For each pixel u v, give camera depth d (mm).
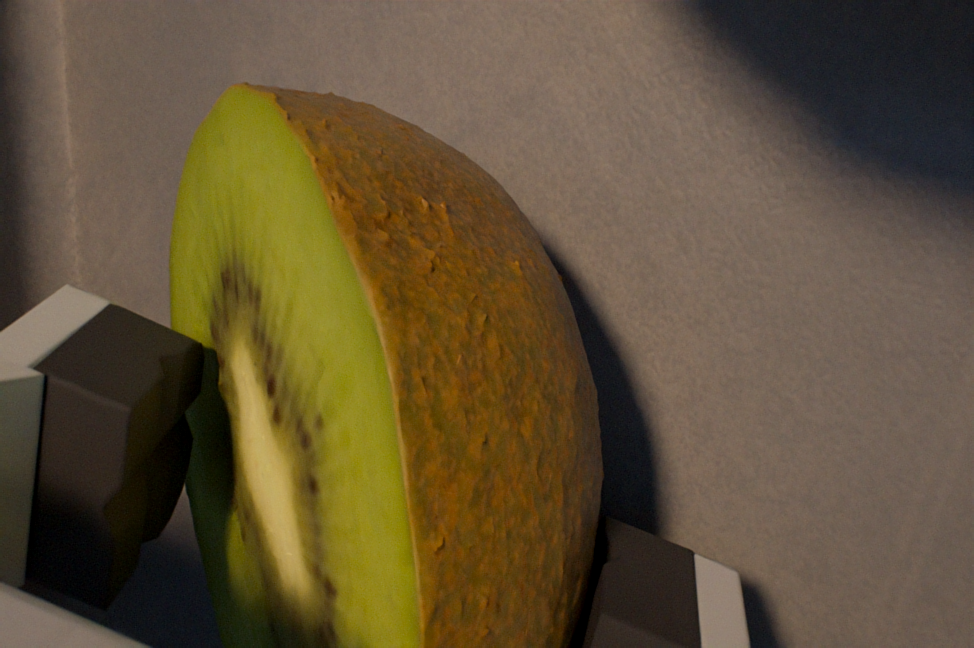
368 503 79
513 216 96
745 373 110
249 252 94
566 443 86
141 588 151
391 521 76
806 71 103
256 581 101
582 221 115
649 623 88
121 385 90
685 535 115
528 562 82
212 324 104
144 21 136
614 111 112
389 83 122
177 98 136
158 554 148
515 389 82
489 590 78
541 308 87
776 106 105
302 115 86
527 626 82
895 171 101
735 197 107
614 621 87
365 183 83
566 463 86
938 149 99
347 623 84
